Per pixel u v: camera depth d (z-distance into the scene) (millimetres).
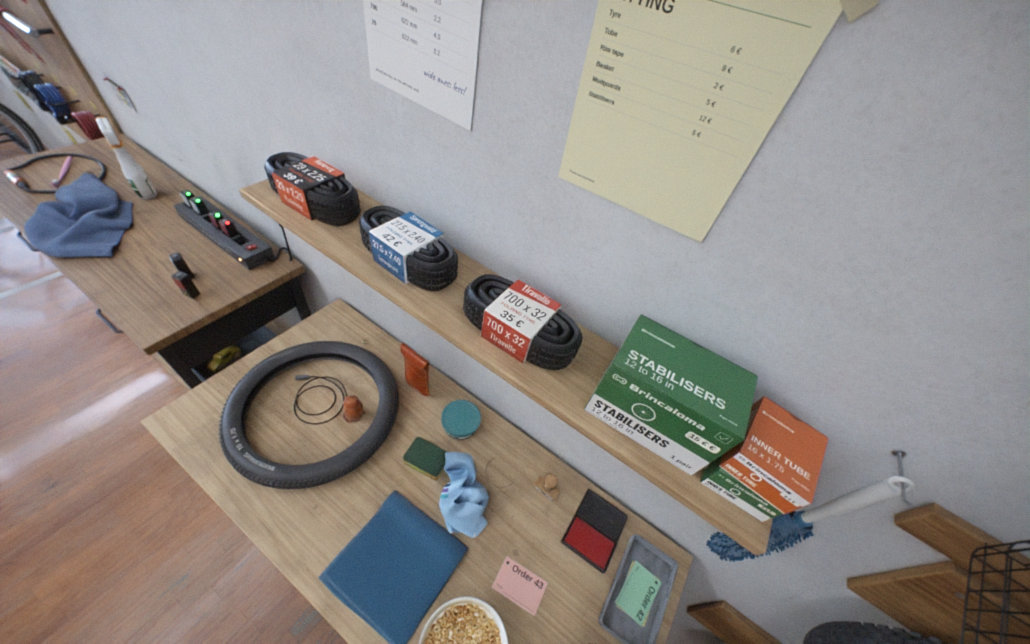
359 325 1157
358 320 1168
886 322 416
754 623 931
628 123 446
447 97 566
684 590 1048
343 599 741
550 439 988
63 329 1902
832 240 401
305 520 816
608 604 805
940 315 386
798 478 452
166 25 892
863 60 318
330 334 1120
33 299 1979
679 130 420
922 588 569
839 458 544
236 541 1475
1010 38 273
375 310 1141
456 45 511
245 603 1366
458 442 978
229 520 1514
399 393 1037
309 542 793
